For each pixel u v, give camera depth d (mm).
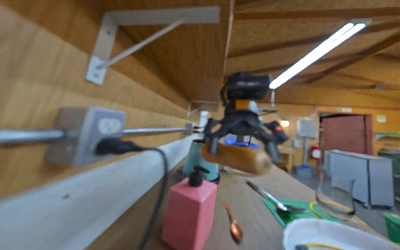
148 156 345
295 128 2793
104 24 182
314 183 2081
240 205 331
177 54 280
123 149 147
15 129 116
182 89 554
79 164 134
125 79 241
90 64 171
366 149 2664
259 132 188
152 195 343
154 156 381
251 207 326
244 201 351
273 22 825
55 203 146
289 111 2876
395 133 2403
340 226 246
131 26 208
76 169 174
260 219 284
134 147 152
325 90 2940
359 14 739
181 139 696
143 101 307
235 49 1358
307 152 2699
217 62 301
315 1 906
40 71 127
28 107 123
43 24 125
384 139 2570
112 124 167
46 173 143
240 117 230
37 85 127
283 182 509
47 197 138
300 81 2905
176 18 183
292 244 215
